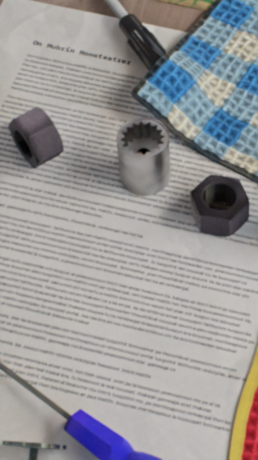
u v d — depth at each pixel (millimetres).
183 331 821
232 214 847
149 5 990
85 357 809
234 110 926
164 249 858
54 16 980
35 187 885
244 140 911
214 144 908
